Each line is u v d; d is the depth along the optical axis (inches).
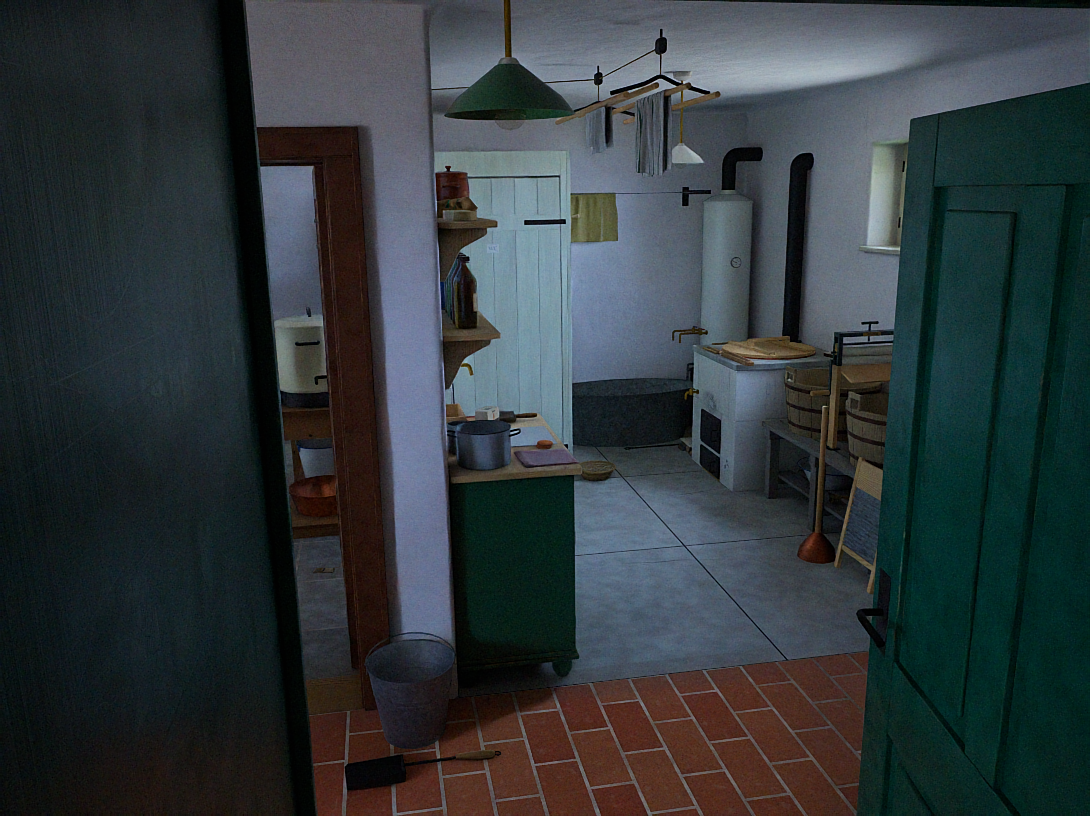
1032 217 45.71
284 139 107.26
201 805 12.32
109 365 9.36
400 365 117.00
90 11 9.45
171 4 13.56
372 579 122.20
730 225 251.90
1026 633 47.88
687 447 247.69
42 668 7.12
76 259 8.53
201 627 13.00
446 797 108.27
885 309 197.24
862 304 206.47
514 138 251.36
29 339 7.27
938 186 56.28
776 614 153.40
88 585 8.31
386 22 107.13
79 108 8.89
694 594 161.61
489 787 110.02
